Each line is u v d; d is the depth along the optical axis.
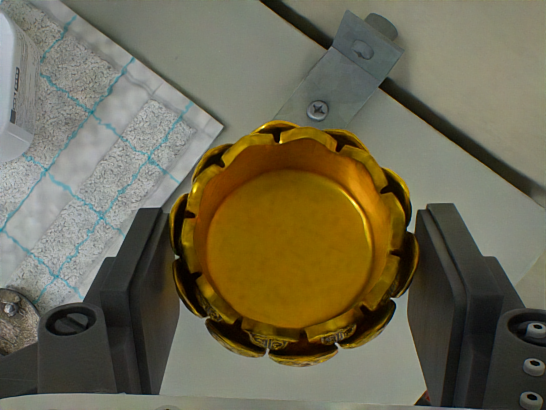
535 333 0.098
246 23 0.345
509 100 0.280
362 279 0.145
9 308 0.340
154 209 0.148
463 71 0.286
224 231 0.153
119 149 0.349
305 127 0.132
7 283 0.356
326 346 0.142
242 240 0.152
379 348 0.333
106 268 0.141
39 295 0.353
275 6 0.374
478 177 0.328
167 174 0.345
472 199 0.328
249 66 0.345
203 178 0.134
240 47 0.346
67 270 0.351
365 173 0.131
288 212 0.151
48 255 0.353
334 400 0.335
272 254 0.150
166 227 0.145
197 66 0.349
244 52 0.345
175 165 0.344
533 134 0.292
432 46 0.285
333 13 0.327
